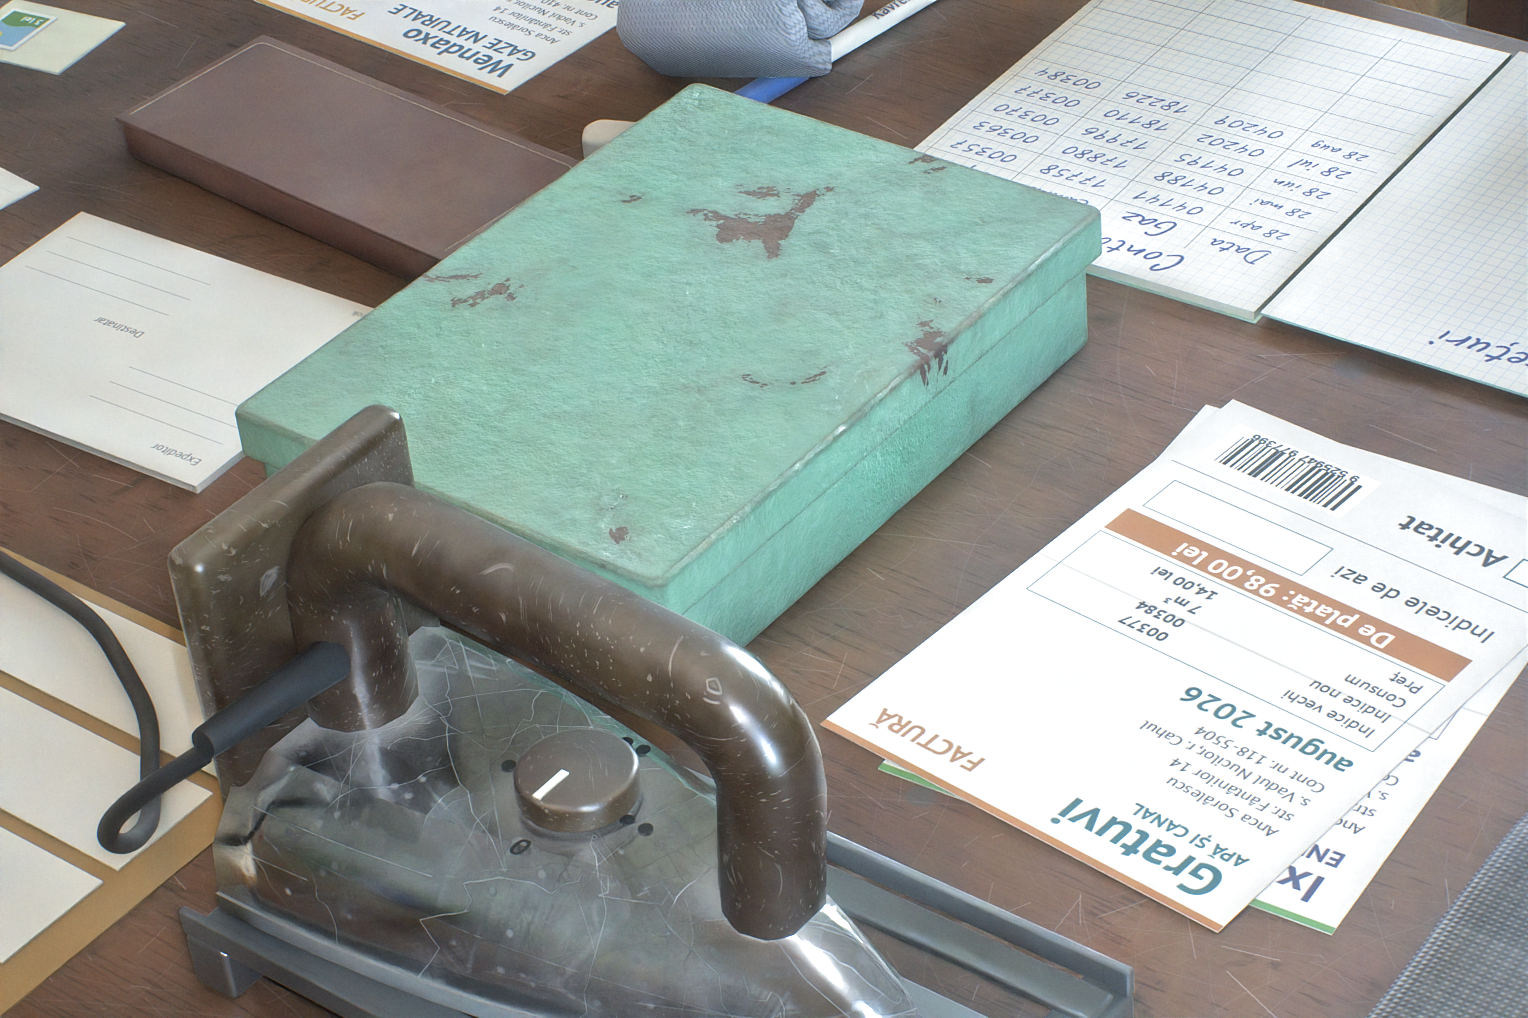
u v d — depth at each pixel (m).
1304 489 1.110
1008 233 1.150
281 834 0.931
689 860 0.887
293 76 1.354
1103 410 1.157
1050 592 1.078
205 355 1.224
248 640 0.917
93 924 0.992
